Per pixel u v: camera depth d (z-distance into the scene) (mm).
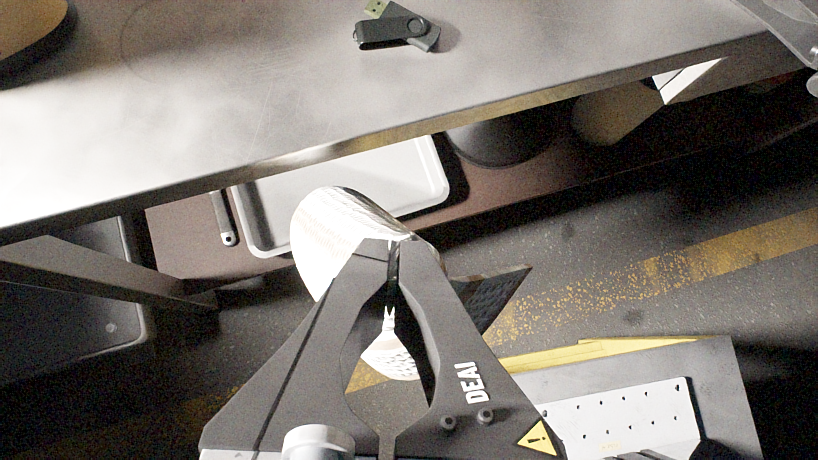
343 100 374
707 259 1237
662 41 402
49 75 362
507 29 394
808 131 1321
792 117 1079
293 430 121
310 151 370
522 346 1169
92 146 355
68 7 356
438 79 383
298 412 135
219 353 1119
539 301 1189
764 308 1226
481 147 976
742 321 1217
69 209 347
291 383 141
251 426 131
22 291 1018
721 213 1263
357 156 991
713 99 1073
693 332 1203
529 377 691
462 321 162
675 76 553
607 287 1207
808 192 1290
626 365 703
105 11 374
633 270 1219
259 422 132
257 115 368
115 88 364
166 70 369
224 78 371
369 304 169
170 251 937
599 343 1045
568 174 1020
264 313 1141
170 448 1076
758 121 1072
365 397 1124
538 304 1188
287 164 380
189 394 1099
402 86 380
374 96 377
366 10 380
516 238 1214
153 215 947
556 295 1195
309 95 373
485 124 956
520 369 1011
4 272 489
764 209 1273
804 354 1213
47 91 360
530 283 1197
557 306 1190
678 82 552
